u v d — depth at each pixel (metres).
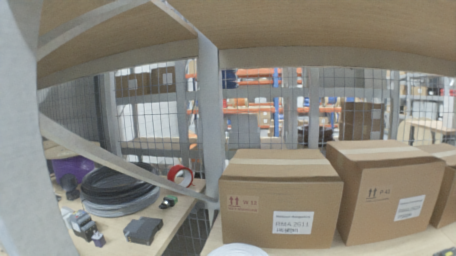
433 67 0.549
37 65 0.666
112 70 0.828
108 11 0.210
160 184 0.370
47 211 0.112
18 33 0.082
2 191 0.074
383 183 0.397
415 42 0.436
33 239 0.091
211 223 0.836
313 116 0.796
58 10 0.306
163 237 0.463
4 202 0.073
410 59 0.573
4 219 0.070
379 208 0.408
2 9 0.061
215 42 0.615
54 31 0.140
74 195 0.610
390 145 0.566
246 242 0.496
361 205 0.416
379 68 0.614
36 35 0.100
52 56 0.613
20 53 0.088
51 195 0.119
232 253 0.412
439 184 0.363
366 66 0.621
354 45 0.595
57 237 0.115
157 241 0.445
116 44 0.669
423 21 0.284
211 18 0.410
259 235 0.484
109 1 0.346
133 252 0.393
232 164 0.589
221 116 0.769
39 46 0.123
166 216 0.565
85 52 0.684
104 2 0.344
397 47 0.533
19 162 0.092
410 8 0.252
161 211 0.593
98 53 0.741
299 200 0.444
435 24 0.274
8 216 0.074
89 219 0.424
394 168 0.387
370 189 0.405
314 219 0.443
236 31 0.511
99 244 0.384
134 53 0.780
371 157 0.472
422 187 0.377
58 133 0.156
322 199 0.431
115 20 0.454
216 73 0.721
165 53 0.754
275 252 0.468
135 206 0.565
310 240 0.455
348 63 0.634
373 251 0.395
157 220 0.508
